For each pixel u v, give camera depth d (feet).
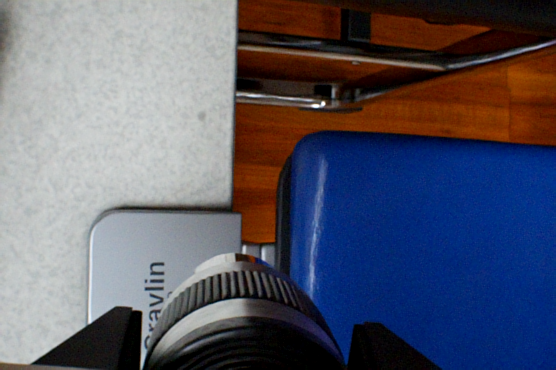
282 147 3.908
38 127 1.146
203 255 1.205
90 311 1.141
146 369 0.453
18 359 1.137
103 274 1.148
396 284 1.225
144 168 1.207
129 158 1.198
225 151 1.255
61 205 1.160
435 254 1.247
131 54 1.197
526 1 1.676
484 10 1.660
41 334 1.149
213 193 1.248
